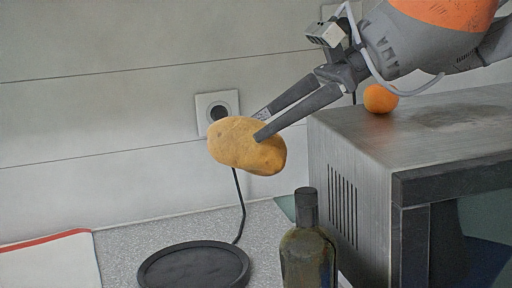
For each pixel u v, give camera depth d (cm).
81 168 115.5
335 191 104.8
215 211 124.8
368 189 91.8
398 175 82.6
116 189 118.7
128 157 117.5
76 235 116.3
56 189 115.3
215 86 118.4
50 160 113.4
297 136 126.8
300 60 122.0
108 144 115.6
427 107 111.2
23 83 108.1
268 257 106.0
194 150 121.0
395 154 89.6
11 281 103.4
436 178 83.0
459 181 84.2
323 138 106.6
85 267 105.8
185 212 124.0
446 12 82.8
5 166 111.4
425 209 84.0
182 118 118.4
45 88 109.4
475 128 98.6
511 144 90.8
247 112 121.9
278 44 119.6
